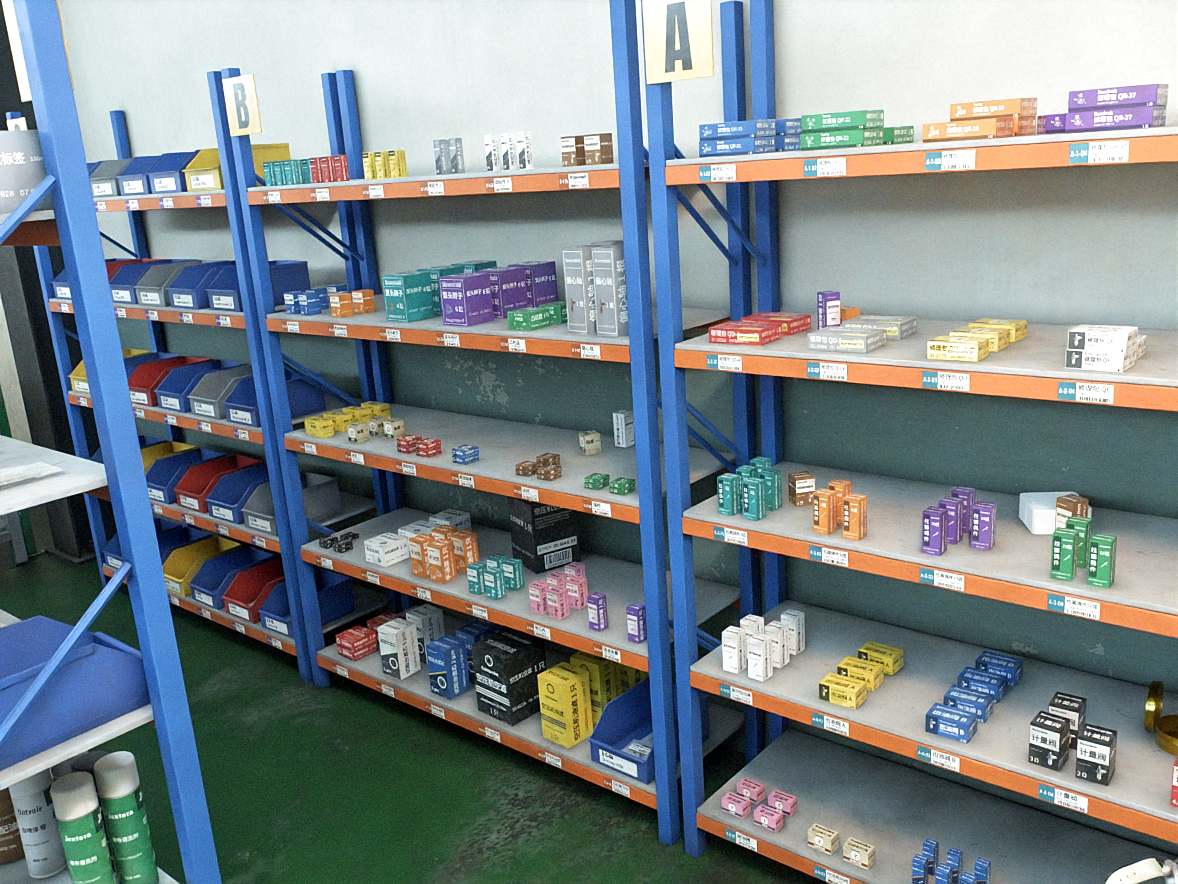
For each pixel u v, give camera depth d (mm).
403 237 3412
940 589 2474
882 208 2340
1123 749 1991
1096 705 2147
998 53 2105
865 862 2276
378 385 3608
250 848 2733
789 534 2165
